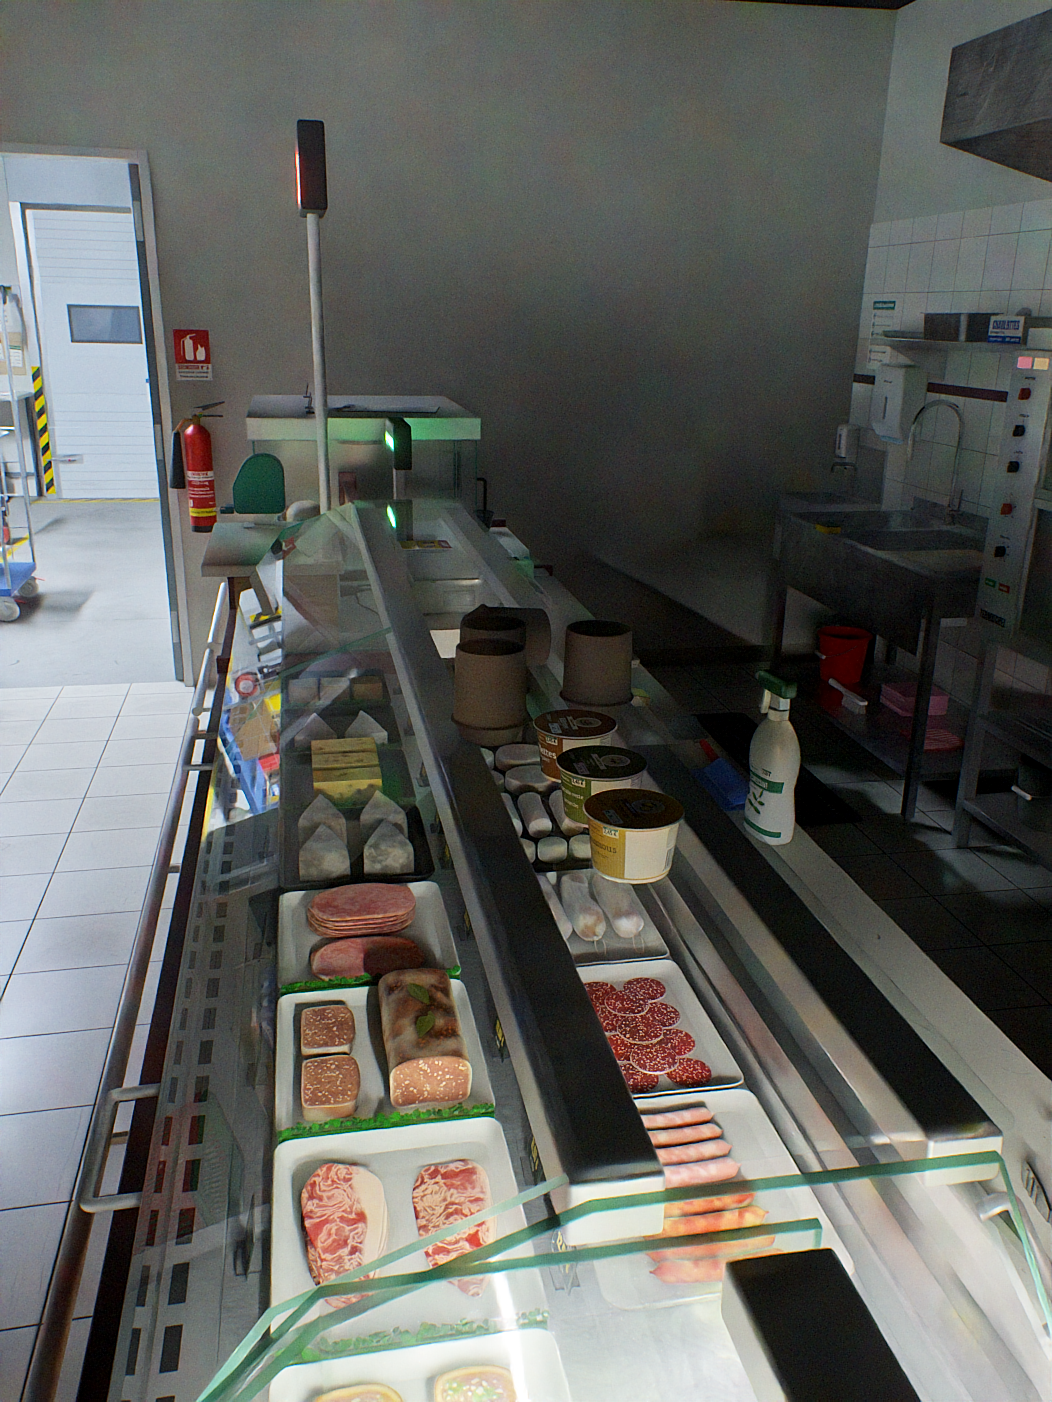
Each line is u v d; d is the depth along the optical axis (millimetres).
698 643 5949
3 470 10244
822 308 5519
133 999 1802
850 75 5212
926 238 4974
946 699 4666
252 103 4801
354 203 4990
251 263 4988
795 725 5125
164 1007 1578
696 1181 1291
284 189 4922
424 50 4859
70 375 10307
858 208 5403
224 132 4815
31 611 6774
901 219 5190
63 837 3946
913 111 5063
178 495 5233
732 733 4989
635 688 2604
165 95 4735
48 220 9981
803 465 5750
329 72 4818
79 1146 2517
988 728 3760
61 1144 2523
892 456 5323
